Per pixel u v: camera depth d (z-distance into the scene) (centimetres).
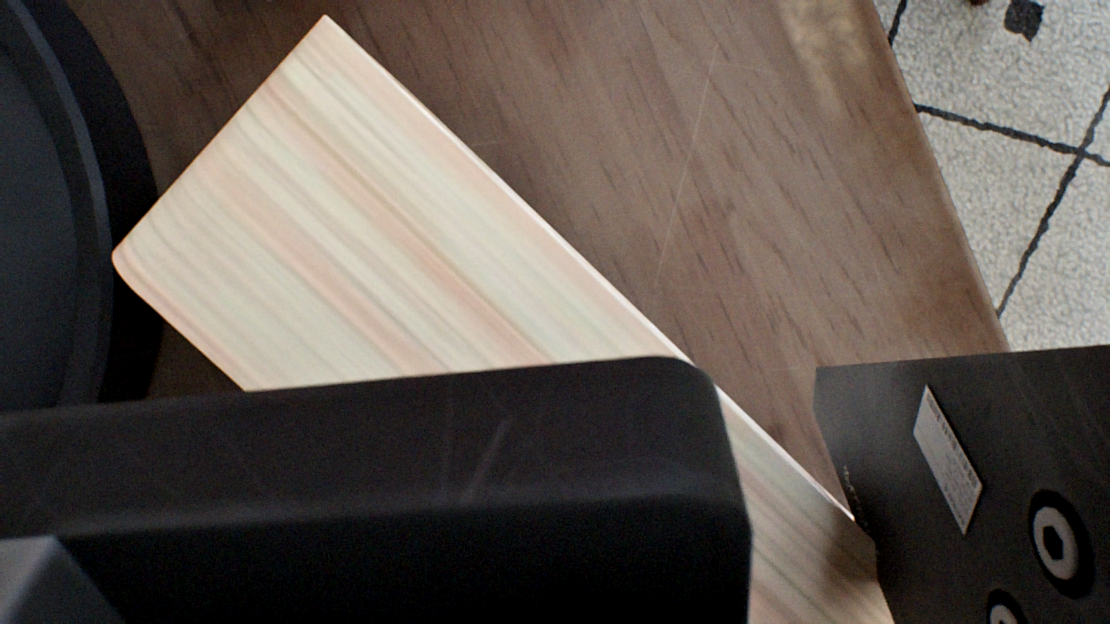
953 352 17.4
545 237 10.1
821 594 10.6
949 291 17.3
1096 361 5.3
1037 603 6.4
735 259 17.2
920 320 17.3
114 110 16.0
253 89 16.8
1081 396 5.5
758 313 17.3
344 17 16.7
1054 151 96.7
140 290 10.2
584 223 17.1
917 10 95.0
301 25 16.7
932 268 17.2
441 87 16.8
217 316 10.2
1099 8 95.0
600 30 16.7
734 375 17.5
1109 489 5.3
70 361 15.8
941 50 95.4
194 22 16.7
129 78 16.8
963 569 7.7
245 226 10.1
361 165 10.0
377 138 10.0
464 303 10.2
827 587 10.6
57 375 16.0
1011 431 6.5
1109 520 5.3
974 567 7.5
